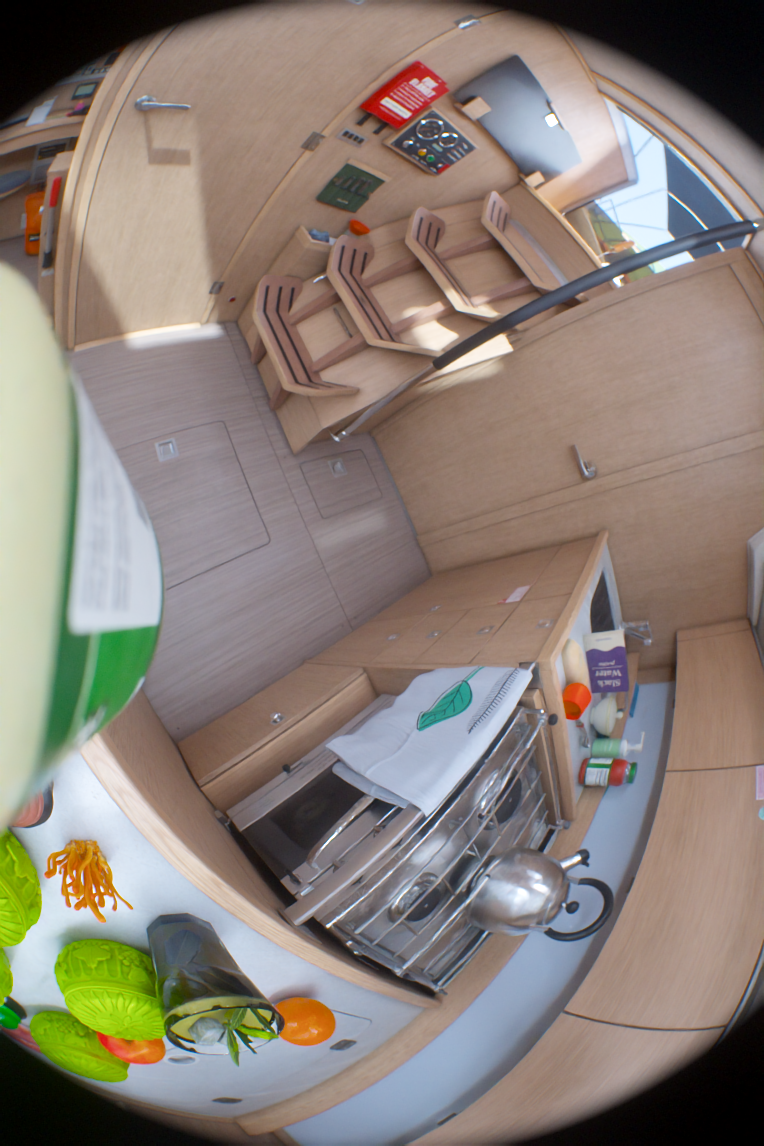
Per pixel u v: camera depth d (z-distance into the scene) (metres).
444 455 1.439
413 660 0.865
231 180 0.447
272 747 0.763
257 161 0.403
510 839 0.532
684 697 0.656
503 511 1.343
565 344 0.865
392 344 0.918
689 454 0.705
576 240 0.671
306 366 1.105
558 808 0.569
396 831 0.336
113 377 0.897
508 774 0.443
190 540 1.068
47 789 0.112
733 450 0.566
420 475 1.572
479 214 0.796
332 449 1.506
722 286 0.312
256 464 1.263
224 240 0.713
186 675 0.987
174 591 1.010
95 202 0.261
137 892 0.143
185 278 0.812
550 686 0.560
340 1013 0.184
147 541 0.060
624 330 0.684
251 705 1.008
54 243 0.339
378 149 0.457
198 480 1.109
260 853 0.425
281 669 1.202
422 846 0.390
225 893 0.175
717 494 0.673
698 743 0.492
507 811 0.485
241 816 0.541
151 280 0.721
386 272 0.936
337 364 1.115
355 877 0.282
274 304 1.025
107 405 0.888
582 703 0.549
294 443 1.329
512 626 0.783
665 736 0.732
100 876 0.112
